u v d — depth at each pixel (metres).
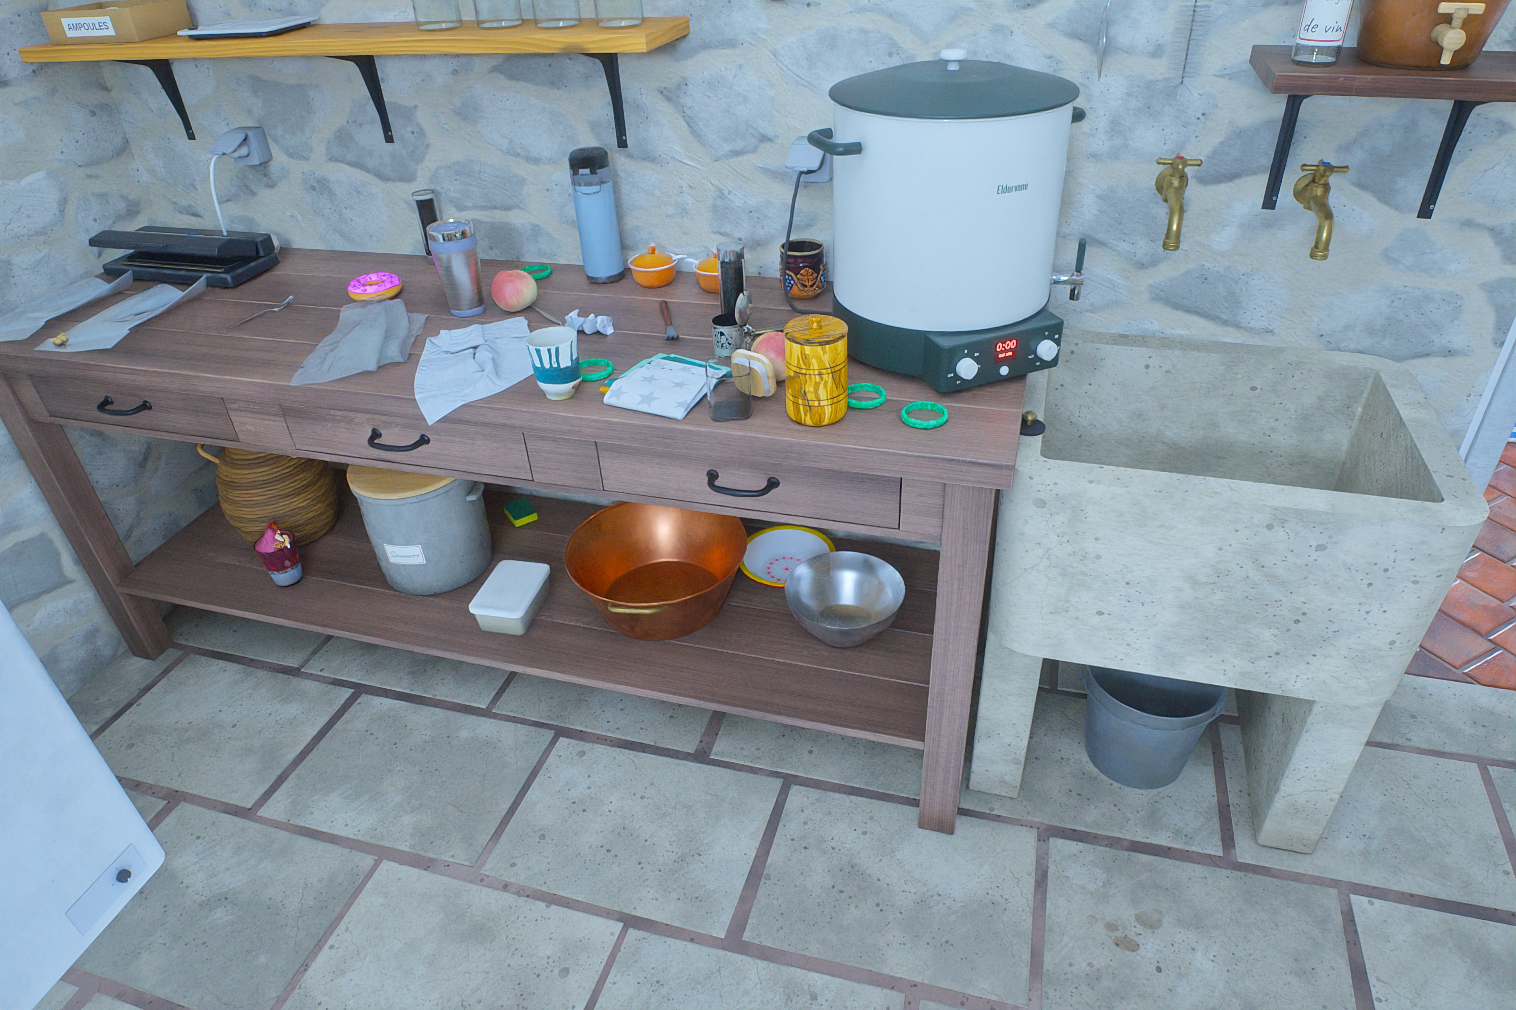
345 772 2.000
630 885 1.752
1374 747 1.931
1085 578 1.454
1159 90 1.533
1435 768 1.877
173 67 2.038
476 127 1.916
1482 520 1.243
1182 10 1.424
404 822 1.887
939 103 1.279
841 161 1.412
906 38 1.599
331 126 2.009
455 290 1.774
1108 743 1.844
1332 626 1.378
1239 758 1.927
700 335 1.691
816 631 1.829
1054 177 1.368
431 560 2.039
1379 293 1.605
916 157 1.304
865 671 1.848
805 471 1.447
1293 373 1.658
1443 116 1.437
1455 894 1.651
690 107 1.770
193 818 1.915
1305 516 1.289
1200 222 1.627
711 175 1.833
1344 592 1.339
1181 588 1.415
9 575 2.044
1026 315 1.463
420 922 1.703
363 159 2.032
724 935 1.665
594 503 2.400
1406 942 1.583
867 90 1.356
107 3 1.955
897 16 1.583
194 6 1.941
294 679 2.241
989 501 1.368
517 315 1.805
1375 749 1.925
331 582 2.154
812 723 1.748
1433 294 1.581
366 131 1.992
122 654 2.340
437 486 1.959
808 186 1.790
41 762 1.512
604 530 2.088
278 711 2.156
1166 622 1.459
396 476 1.982
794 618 1.985
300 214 2.161
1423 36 1.228
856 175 1.384
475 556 2.111
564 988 1.591
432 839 1.851
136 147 2.187
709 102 1.755
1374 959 1.563
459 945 1.663
